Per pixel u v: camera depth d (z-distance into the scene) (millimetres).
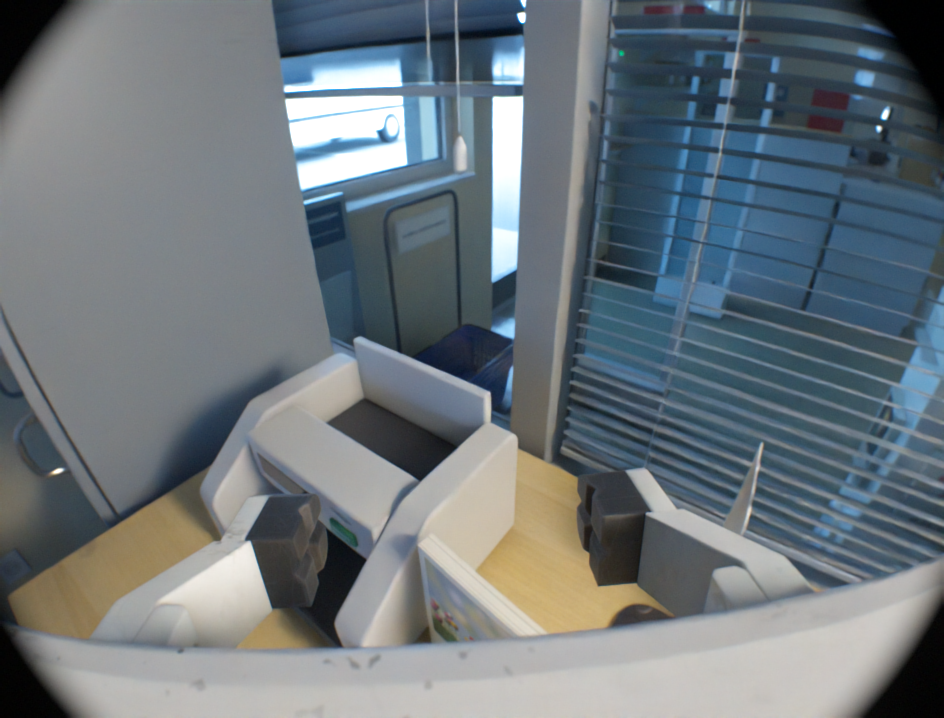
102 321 543
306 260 765
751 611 53
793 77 325
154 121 518
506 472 473
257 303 718
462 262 2175
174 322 621
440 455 517
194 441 700
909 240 327
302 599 89
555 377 597
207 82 550
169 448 669
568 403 673
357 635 355
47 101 417
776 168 2687
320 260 1424
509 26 448
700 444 521
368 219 1645
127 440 613
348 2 546
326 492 411
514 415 663
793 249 2826
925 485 631
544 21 401
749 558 69
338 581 472
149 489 660
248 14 557
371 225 1664
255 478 510
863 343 2590
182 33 504
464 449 440
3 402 919
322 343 849
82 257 503
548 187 476
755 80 351
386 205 1691
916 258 2387
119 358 574
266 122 633
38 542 1053
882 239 2473
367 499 404
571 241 505
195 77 536
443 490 398
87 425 562
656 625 53
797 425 2002
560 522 556
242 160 625
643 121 421
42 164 437
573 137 437
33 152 425
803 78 320
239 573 81
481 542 479
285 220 711
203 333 661
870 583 53
